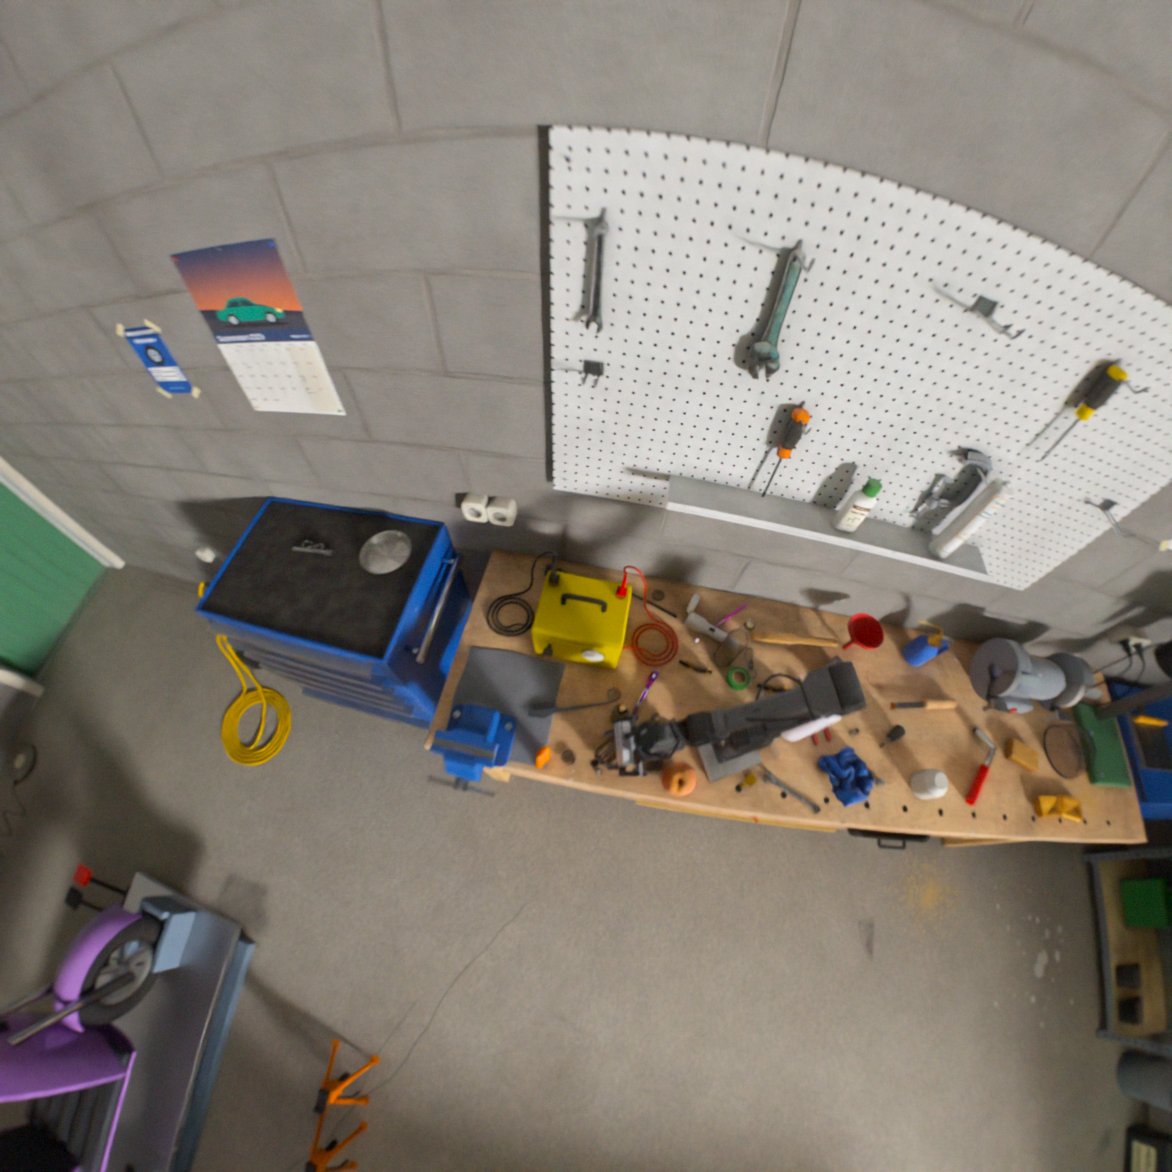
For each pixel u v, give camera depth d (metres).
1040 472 0.647
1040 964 1.298
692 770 0.949
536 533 1.235
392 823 1.694
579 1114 1.153
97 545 2.129
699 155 0.428
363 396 0.913
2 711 1.630
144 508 1.607
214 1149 0.952
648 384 0.745
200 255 0.635
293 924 1.453
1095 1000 1.166
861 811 0.952
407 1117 1.118
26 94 0.341
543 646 1.100
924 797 0.941
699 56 0.345
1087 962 1.263
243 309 0.739
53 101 0.362
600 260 0.559
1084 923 1.357
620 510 1.084
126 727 1.810
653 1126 1.127
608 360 0.720
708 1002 1.363
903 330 0.541
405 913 1.515
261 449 1.130
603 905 1.559
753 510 0.872
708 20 0.311
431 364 0.815
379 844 1.647
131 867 1.478
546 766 1.014
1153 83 0.192
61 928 1.283
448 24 0.345
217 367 0.883
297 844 1.619
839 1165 0.996
